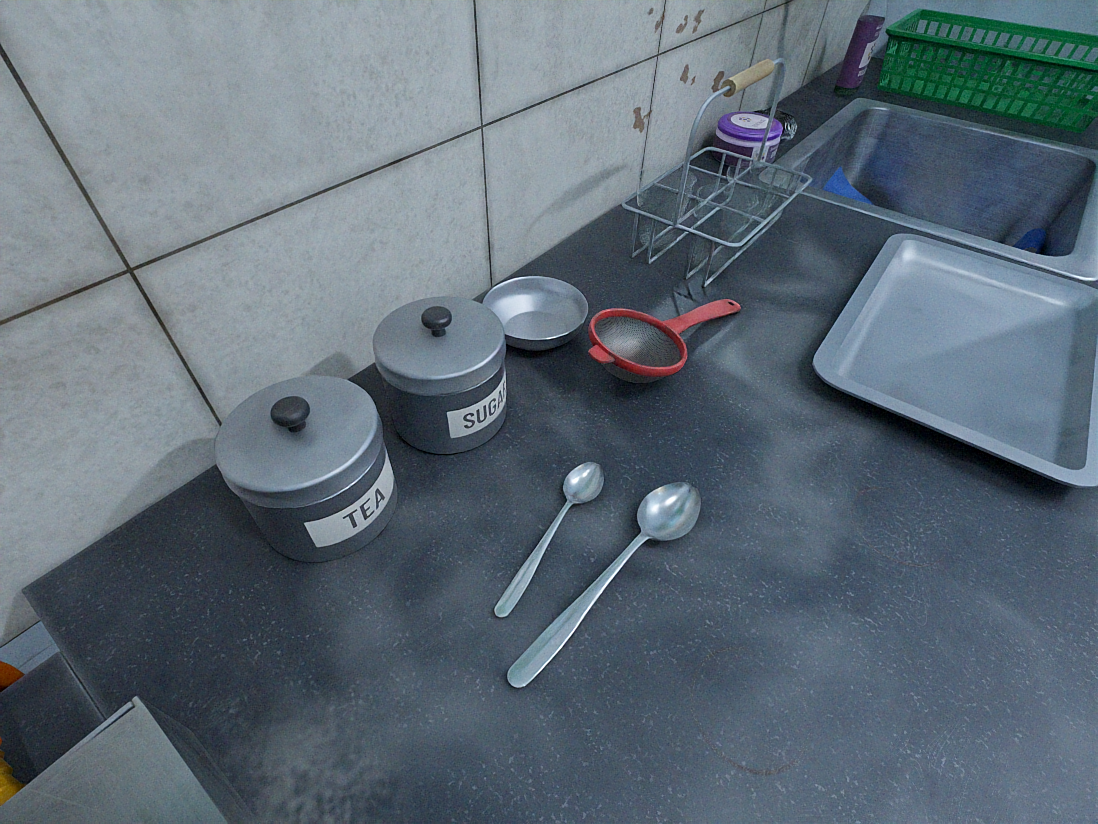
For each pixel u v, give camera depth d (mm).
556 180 621
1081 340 552
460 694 324
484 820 283
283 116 360
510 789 292
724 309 566
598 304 588
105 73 283
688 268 611
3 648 376
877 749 308
